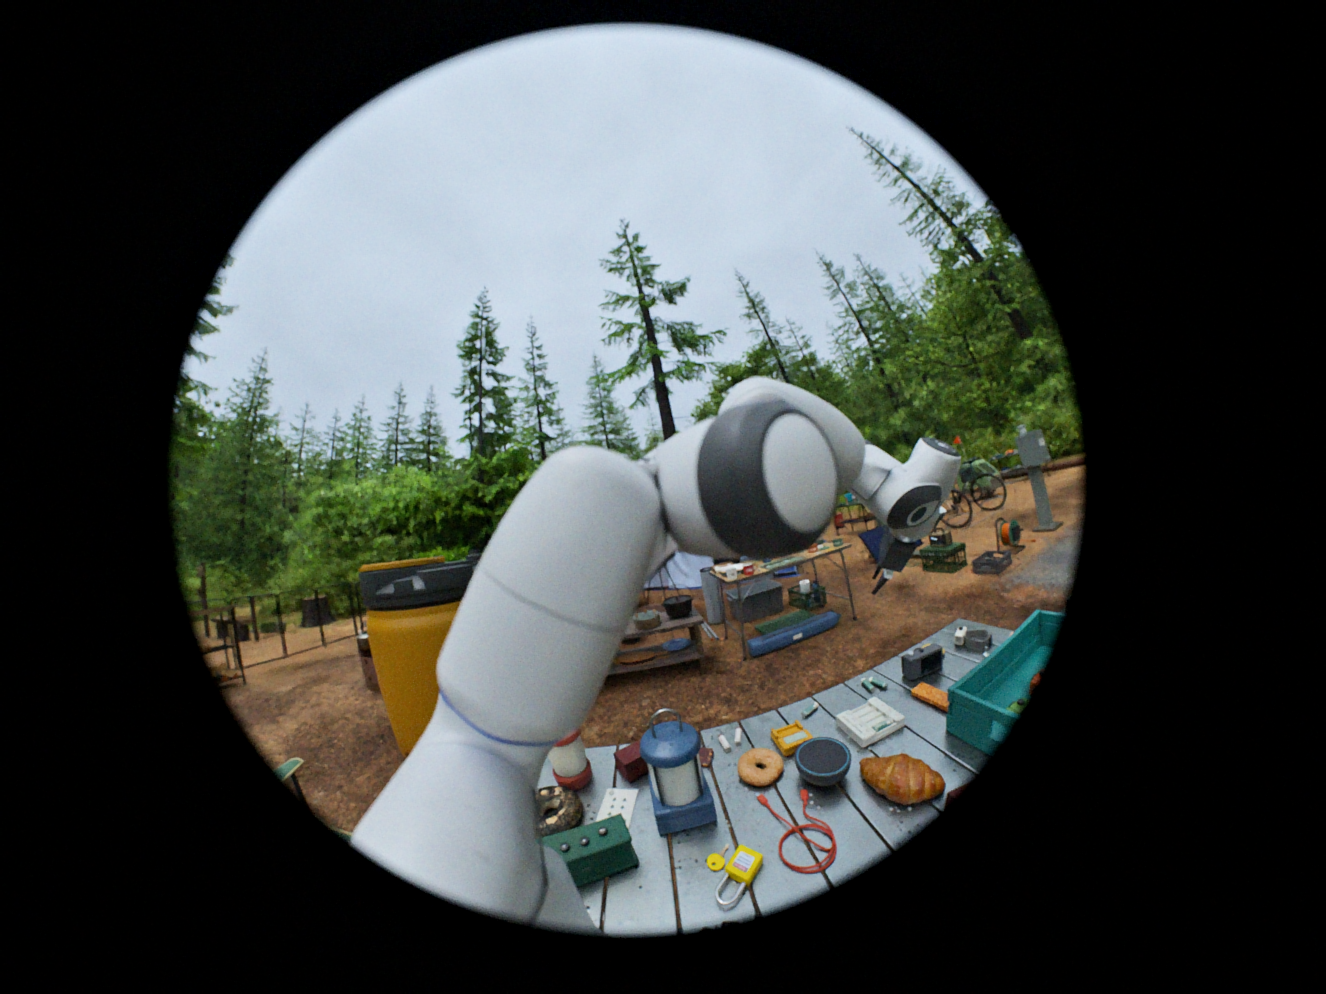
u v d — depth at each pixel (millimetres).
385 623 1208
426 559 1553
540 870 101
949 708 279
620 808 351
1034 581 1113
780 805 289
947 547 2037
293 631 3589
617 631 159
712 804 300
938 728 288
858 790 259
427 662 1205
